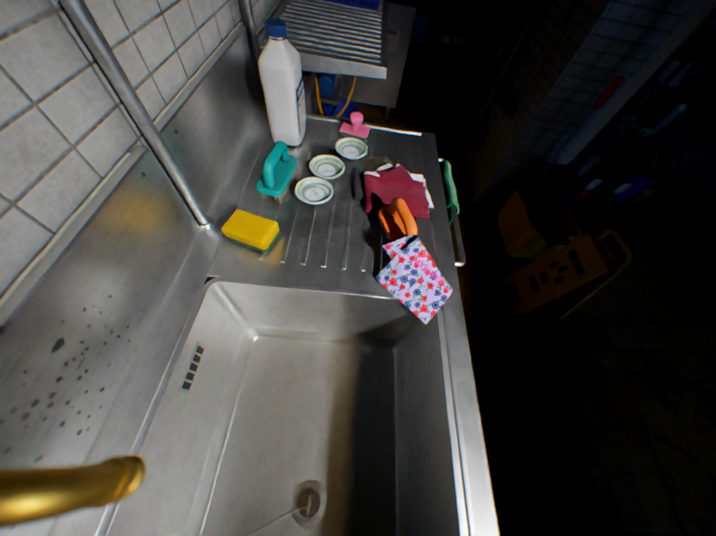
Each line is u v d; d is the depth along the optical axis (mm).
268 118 705
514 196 1638
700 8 1021
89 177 342
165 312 474
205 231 575
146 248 425
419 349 621
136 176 390
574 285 1260
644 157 1636
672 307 1746
